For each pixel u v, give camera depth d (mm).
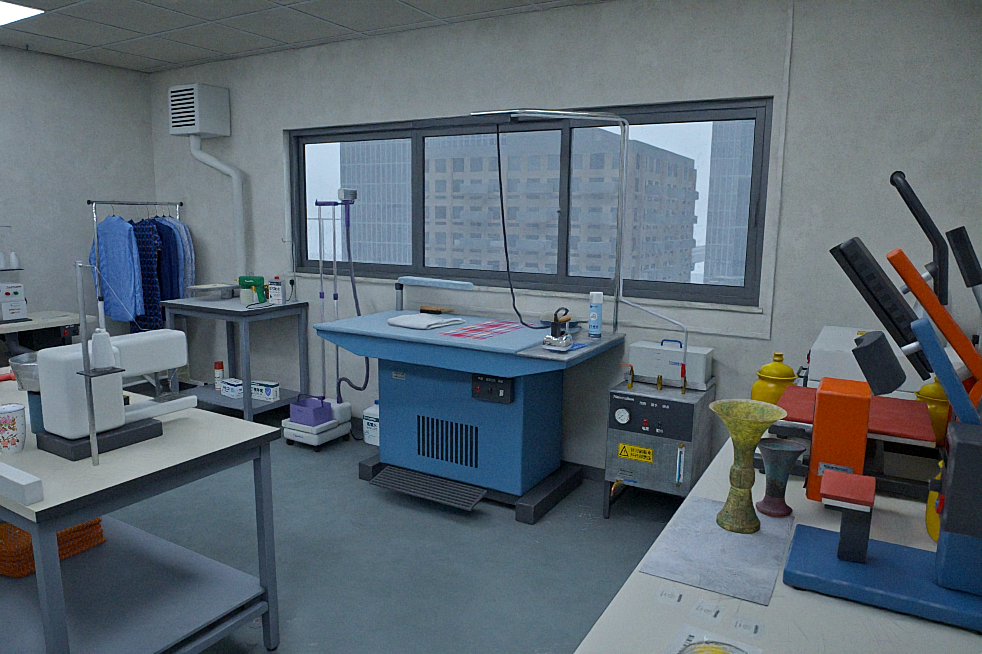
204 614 2053
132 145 5225
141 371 2040
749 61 3108
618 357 3631
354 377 4606
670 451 3097
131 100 5180
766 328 3219
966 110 2719
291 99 4559
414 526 3201
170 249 4941
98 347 1786
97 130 4975
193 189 5191
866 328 3015
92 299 5068
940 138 2778
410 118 4095
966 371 1653
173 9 3608
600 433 3744
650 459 3151
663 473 3128
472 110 3874
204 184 5119
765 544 1388
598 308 3350
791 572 1213
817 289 3096
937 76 2752
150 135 5347
